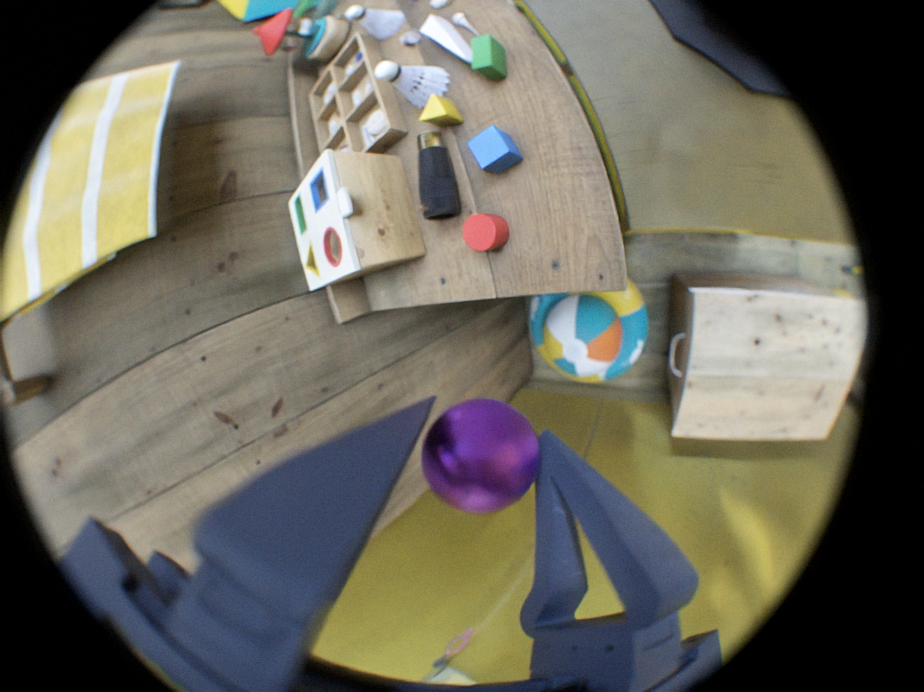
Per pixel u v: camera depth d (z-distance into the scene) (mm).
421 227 311
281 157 322
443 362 650
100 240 82
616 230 165
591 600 221
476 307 752
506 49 126
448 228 285
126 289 163
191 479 231
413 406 73
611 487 52
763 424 191
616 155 139
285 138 317
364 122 285
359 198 245
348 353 458
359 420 475
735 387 268
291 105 291
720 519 179
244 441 313
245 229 304
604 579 251
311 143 338
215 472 266
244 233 304
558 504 63
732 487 214
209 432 270
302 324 392
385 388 521
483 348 785
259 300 336
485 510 65
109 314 141
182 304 242
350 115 264
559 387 980
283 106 291
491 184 226
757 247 257
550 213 201
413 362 576
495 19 102
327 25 163
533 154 183
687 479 340
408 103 233
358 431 51
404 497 564
